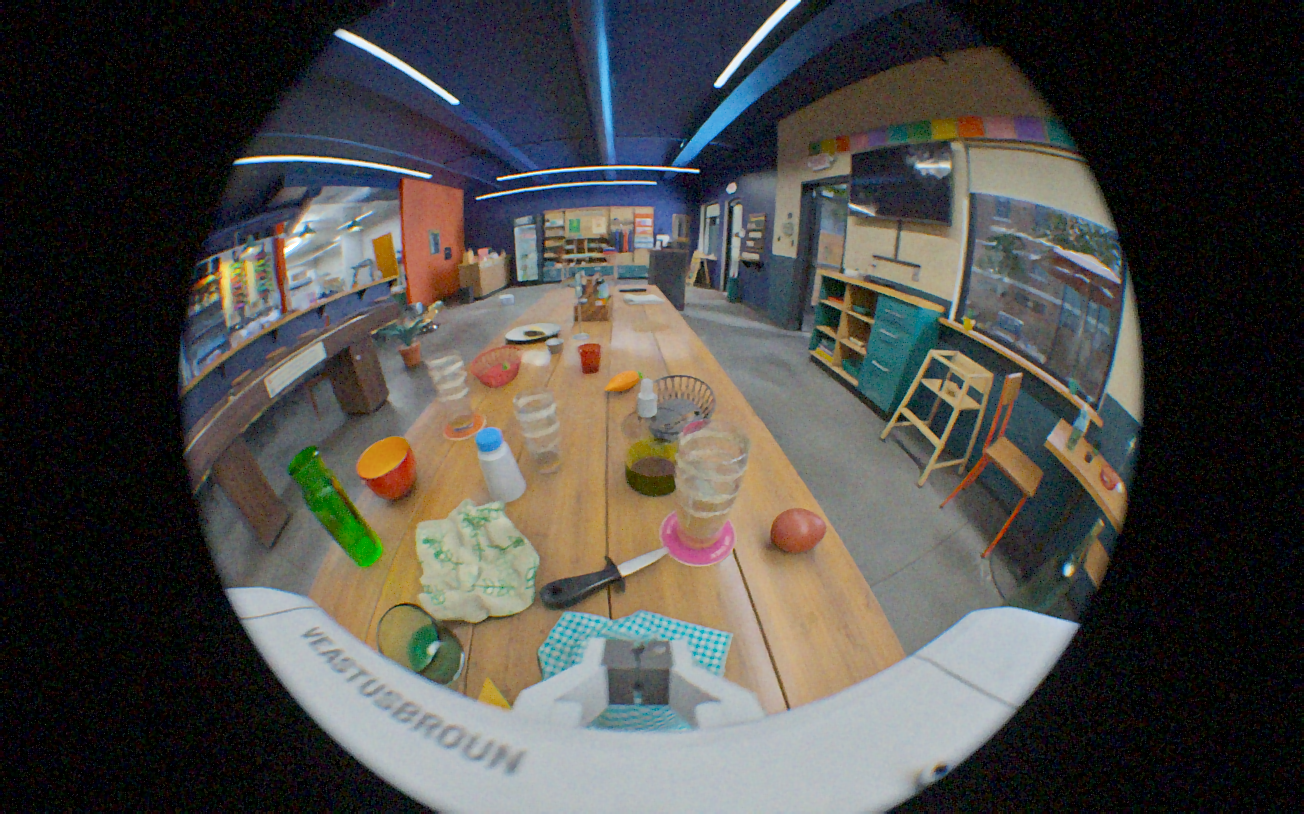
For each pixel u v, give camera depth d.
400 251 4.781
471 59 1.137
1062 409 0.532
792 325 3.947
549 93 2.303
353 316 1.819
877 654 0.174
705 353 0.947
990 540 0.778
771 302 4.347
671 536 0.358
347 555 0.219
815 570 0.298
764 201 4.057
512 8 0.638
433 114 1.689
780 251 3.875
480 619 0.215
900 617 0.657
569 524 0.369
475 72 1.384
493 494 0.381
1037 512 0.610
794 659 0.199
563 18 0.940
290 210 1.378
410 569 0.249
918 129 1.089
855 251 2.401
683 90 2.475
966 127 0.655
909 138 1.222
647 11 0.970
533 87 2.065
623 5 0.874
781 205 3.603
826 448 1.666
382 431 1.585
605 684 0.051
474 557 0.279
